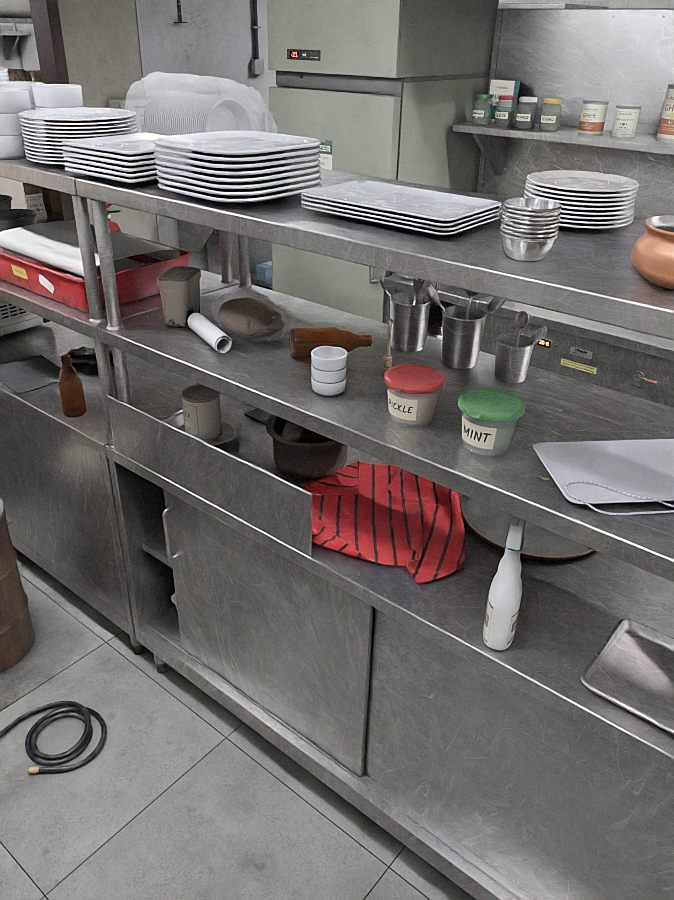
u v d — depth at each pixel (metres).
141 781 2.051
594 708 1.244
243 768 2.093
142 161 1.495
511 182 3.665
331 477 1.841
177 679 2.374
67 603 2.677
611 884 1.440
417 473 1.274
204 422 1.980
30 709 2.260
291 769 2.093
